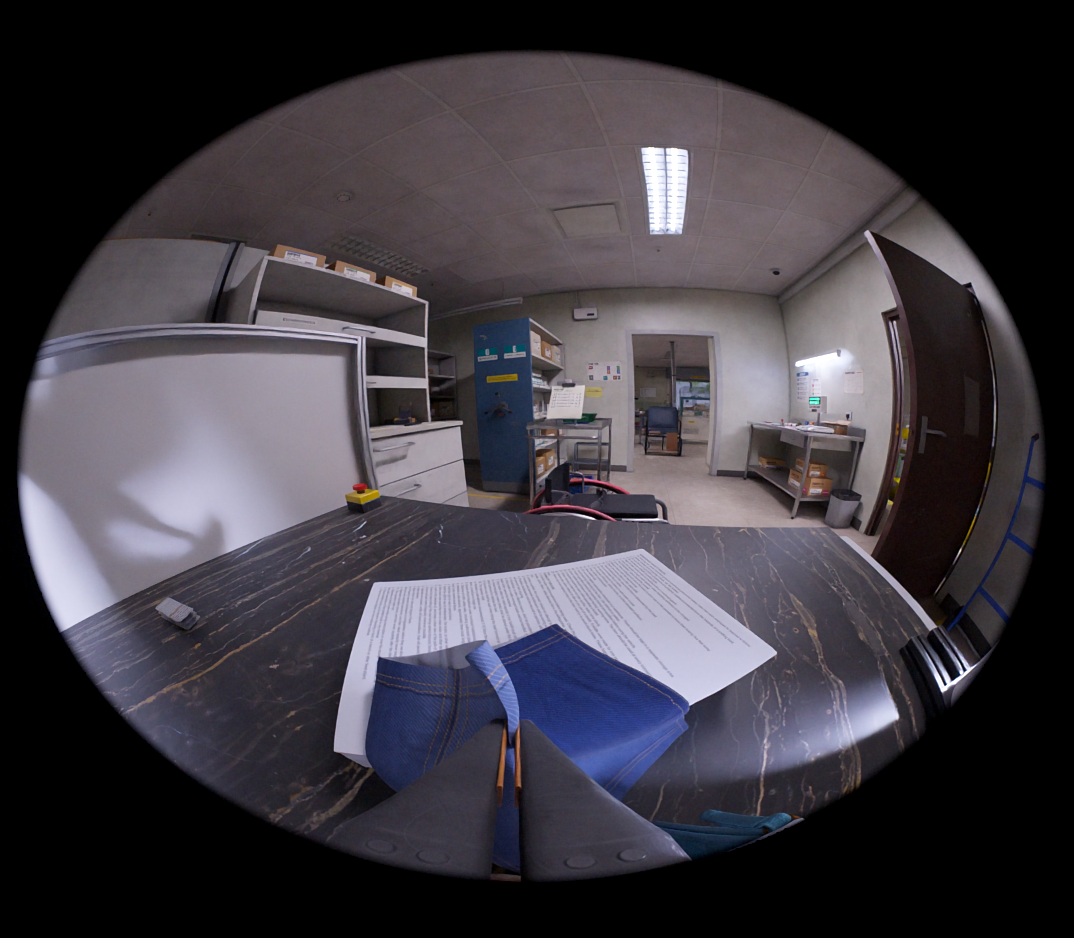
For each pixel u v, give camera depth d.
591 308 3.051
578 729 0.091
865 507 1.259
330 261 1.604
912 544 0.444
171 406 0.251
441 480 1.281
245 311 0.493
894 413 0.941
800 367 2.223
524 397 2.512
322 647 0.214
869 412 1.217
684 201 0.976
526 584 0.260
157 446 0.232
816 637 0.172
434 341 3.973
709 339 3.322
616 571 0.274
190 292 0.371
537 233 1.691
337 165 0.418
